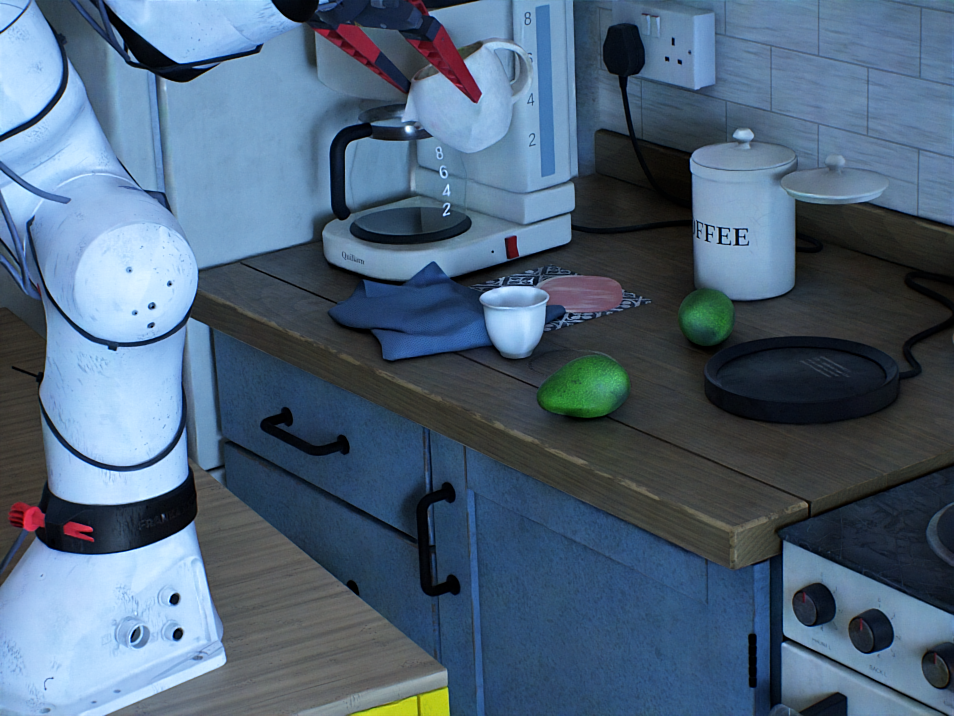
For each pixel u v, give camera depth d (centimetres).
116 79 270.7
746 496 212.6
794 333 251.5
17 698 189.1
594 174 311.1
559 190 279.3
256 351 273.4
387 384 245.5
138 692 189.8
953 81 259.2
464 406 236.0
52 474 192.2
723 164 257.5
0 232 189.6
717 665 218.2
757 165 256.7
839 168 249.3
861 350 240.4
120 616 189.9
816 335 250.6
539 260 278.3
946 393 233.6
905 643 198.7
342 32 234.3
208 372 287.4
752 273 260.2
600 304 261.5
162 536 192.1
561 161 278.4
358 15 226.7
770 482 215.2
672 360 245.5
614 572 229.2
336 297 269.0
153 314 179.2
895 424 226.8
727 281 261.0
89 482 189.9
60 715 186.3
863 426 226.6
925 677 194.6
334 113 288.9
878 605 200.2
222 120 280.0
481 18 265.8
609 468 219.8
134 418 188.3
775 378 234.8
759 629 213.2
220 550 215.9
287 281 275.2
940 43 259.4
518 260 278.7
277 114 284.2
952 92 259.7
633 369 243.6
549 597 239.1
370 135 271.4
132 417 188.1
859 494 214.5
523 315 244.6
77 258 177.8
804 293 263.3
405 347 248.5
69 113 181.2
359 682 191.2
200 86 277.2
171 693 190.8
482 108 236.8
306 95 285.9
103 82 271.3
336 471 265.2
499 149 276.6
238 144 282.1
